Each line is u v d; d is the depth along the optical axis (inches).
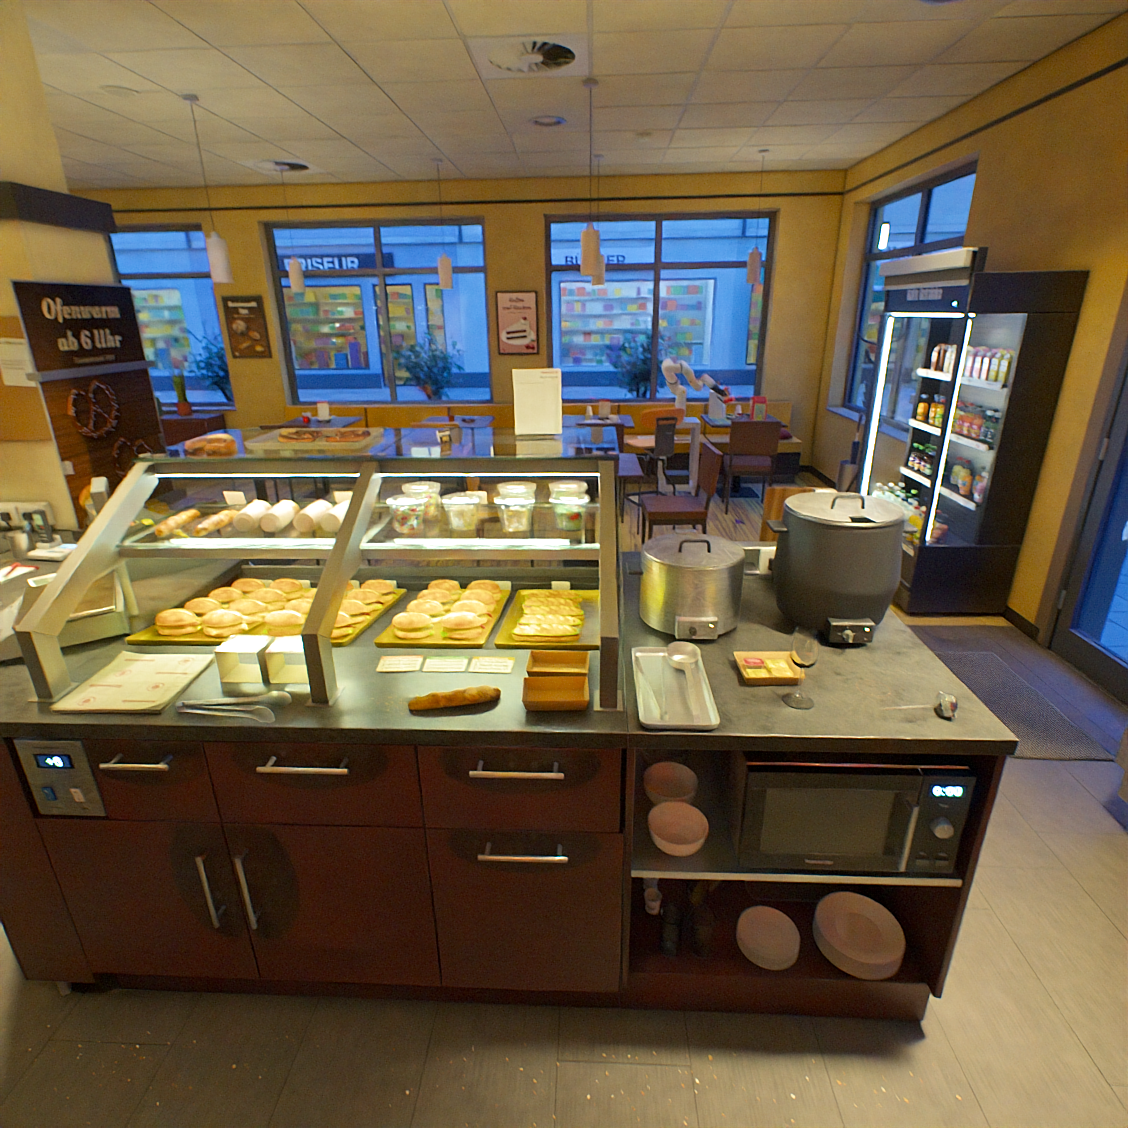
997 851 88.91
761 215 265.33
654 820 65.34
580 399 294.85
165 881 63.19
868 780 56.55
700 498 256.68
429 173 249.17
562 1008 69.78
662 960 68.83
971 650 140.70
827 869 60.27
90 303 107.24
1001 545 149.18
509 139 201.92
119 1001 71.22
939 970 63.57
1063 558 135.69
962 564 151.03
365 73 144.79
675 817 66.18
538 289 273.48
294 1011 69.91
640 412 285.54
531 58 137.23
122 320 114.59
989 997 70.20
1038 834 91.64
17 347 100.93
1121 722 115.77
